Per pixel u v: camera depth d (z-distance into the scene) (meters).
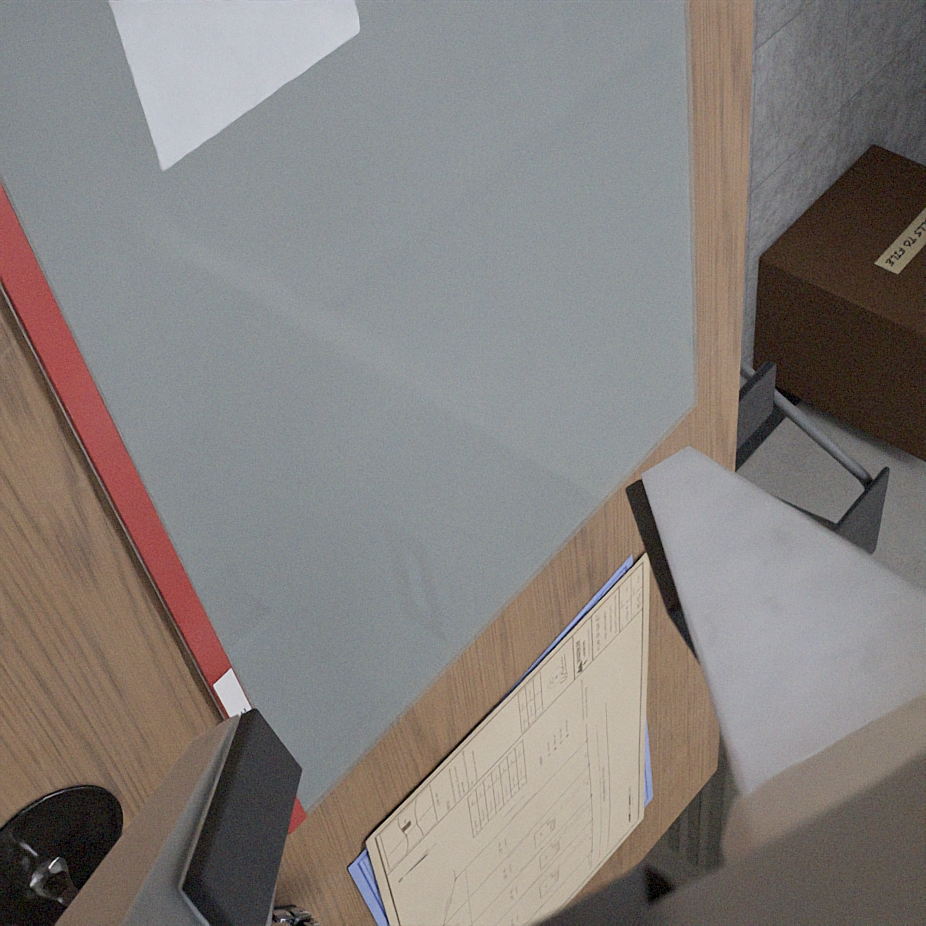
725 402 0.859
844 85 2.712
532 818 0.930
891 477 2.851
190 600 0.542
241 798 0.128
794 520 0.098
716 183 0.722
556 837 0.983
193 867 0.115
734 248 0.772
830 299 2.703
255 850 0.124
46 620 0.493
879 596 0.078
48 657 0.502
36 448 0.453
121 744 0.558
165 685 0.563
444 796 0.807
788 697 0.073
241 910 0.115
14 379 0.433
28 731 0.512
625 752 1.009
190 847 0.118
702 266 0.752
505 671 0.797
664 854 2.266
